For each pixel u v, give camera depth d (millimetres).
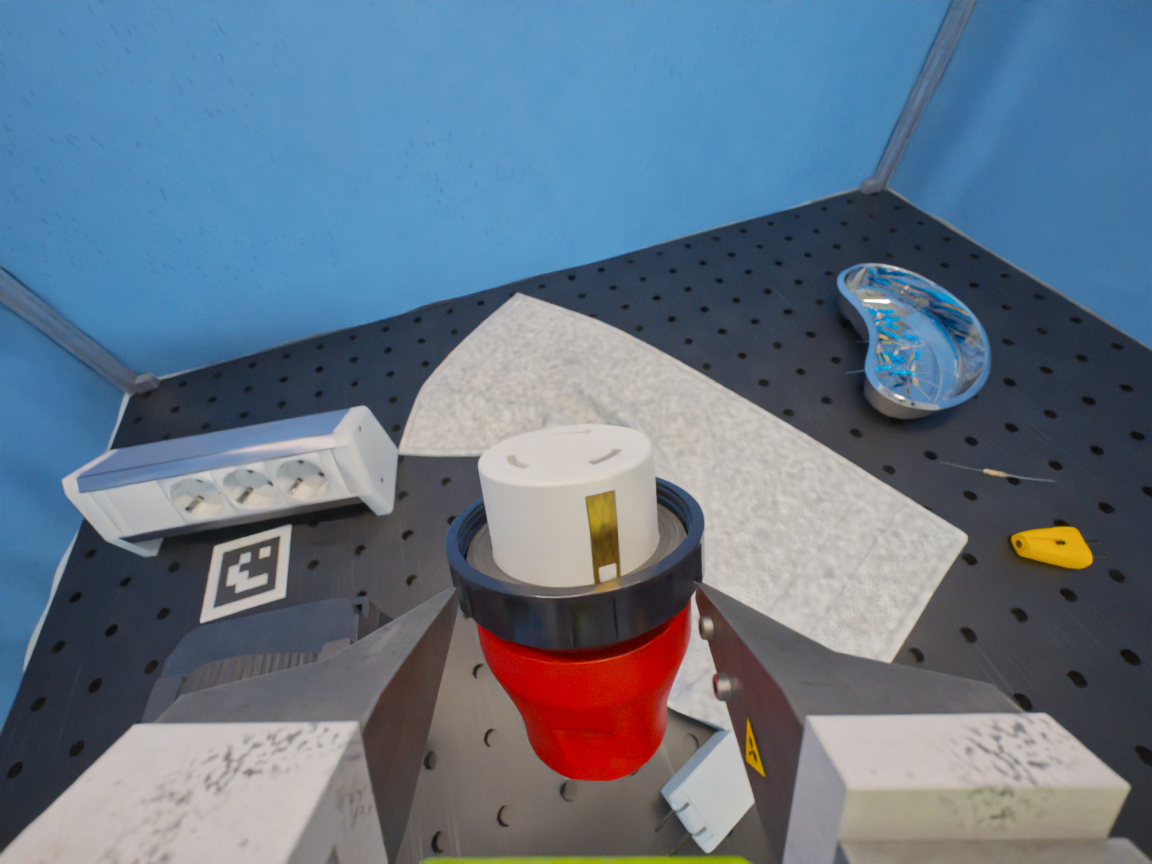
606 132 583
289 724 72
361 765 73
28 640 444
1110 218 523
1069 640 361
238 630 306
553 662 107
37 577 468
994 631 370
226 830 57
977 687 77
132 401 639
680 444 501
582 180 622
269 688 83
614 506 105
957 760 63
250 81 447
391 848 83
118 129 449
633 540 111
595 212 663
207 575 468
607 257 729
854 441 487
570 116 557
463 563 112
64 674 423
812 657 88
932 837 62
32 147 439
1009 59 565
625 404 536
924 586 391
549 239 679
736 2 520
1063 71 525
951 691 77
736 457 485
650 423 521
